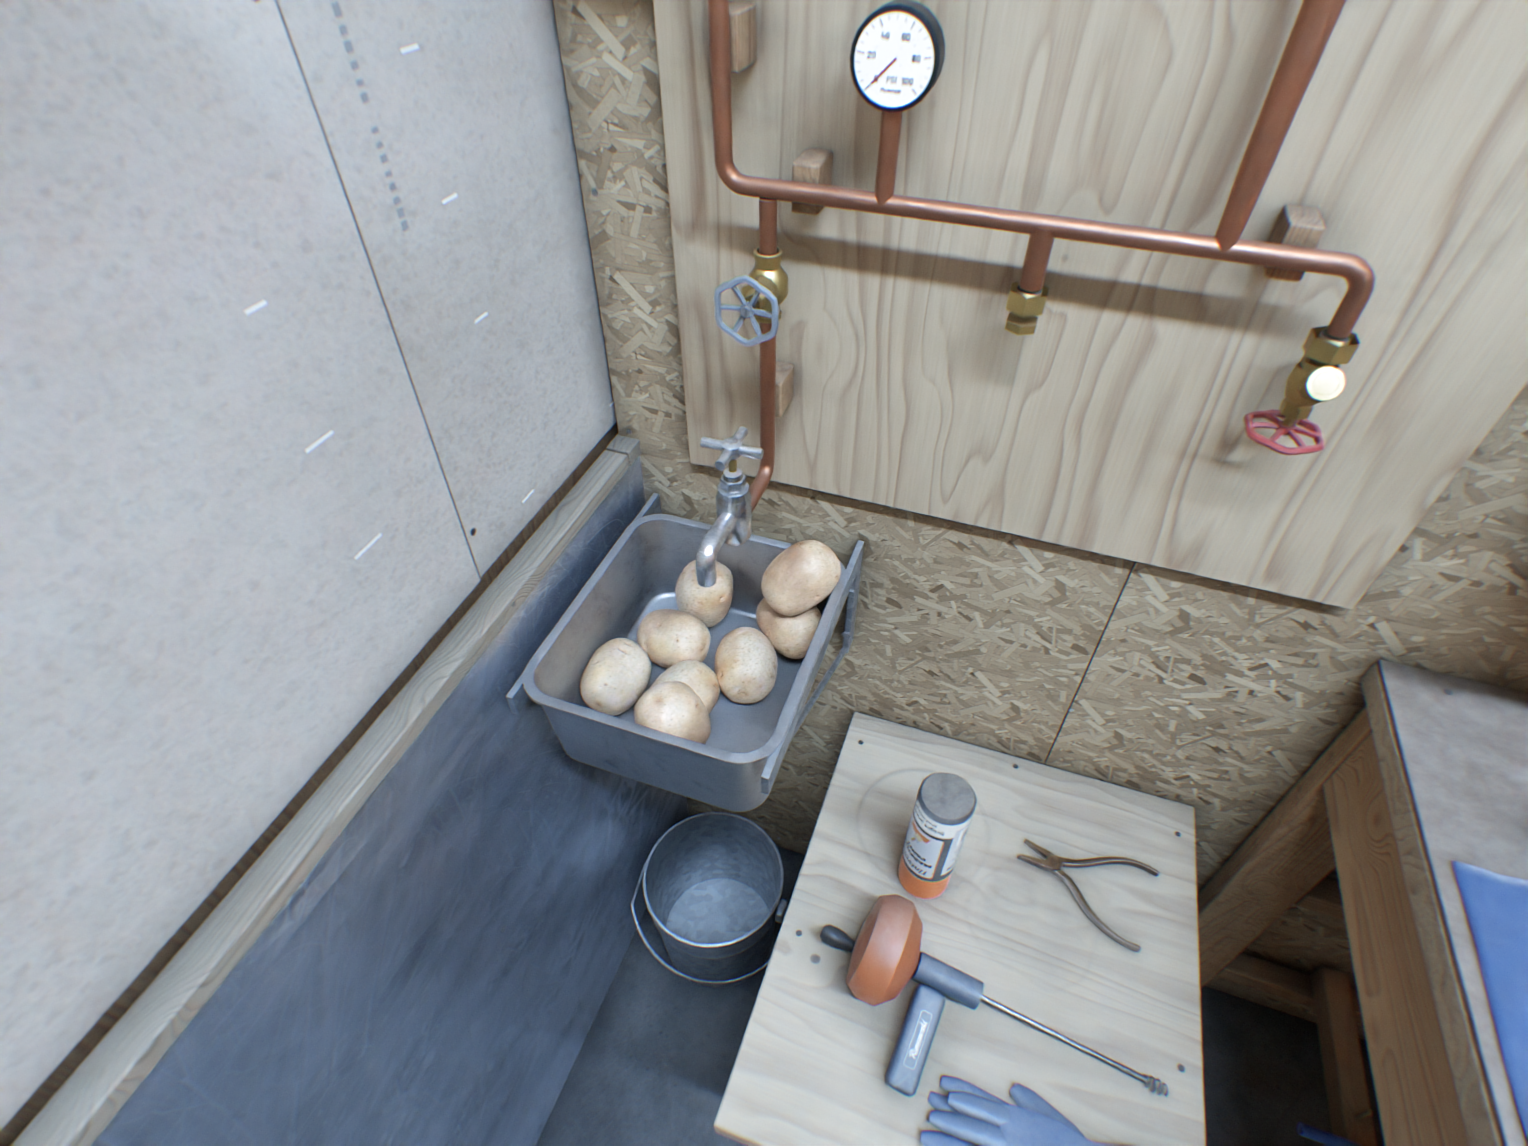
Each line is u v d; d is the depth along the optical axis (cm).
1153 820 110.3
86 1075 50.7
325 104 51.4
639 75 71.1
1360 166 57.1
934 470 86.7
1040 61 59.1
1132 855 106.6
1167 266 65.5
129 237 42.4
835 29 62.1
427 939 81.5
